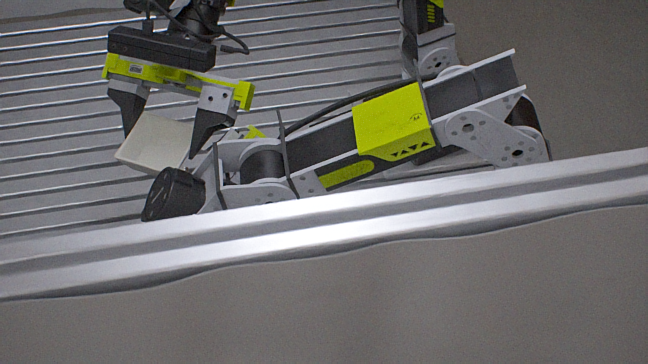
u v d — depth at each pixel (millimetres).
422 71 1725
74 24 1978
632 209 789
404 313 800
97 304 711
